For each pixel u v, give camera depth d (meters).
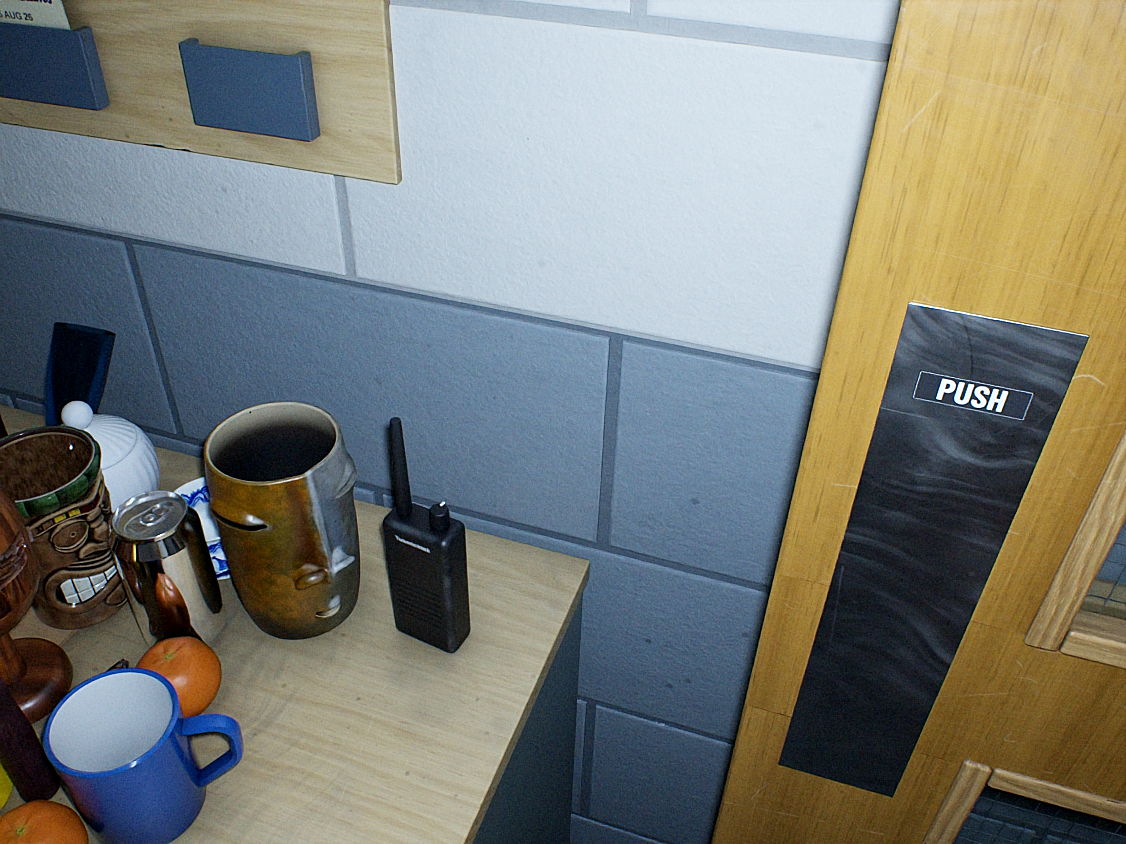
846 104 0.564
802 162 0.593
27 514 0.667
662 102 0.600
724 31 0.566
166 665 0.672
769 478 0.743
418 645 0.758
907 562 0.491
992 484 0.448
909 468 0.458
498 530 0.880
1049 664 0.501
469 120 0.651
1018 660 0.506
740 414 0.718
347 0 0.620
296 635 0.753
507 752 0.691
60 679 0.698
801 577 0.523
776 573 0.529
